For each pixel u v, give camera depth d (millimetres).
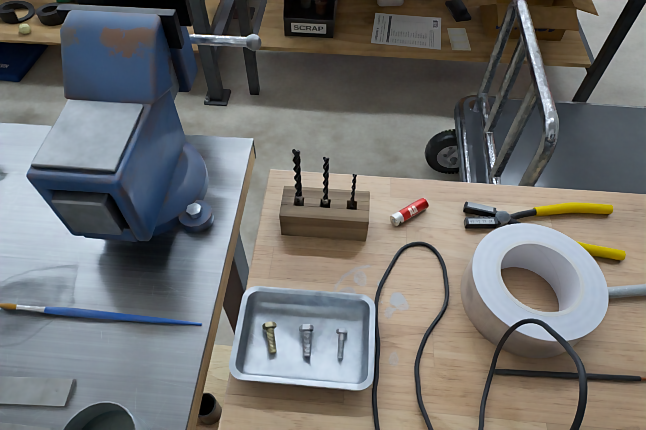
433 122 1945
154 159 504
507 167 1419
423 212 573
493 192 591
